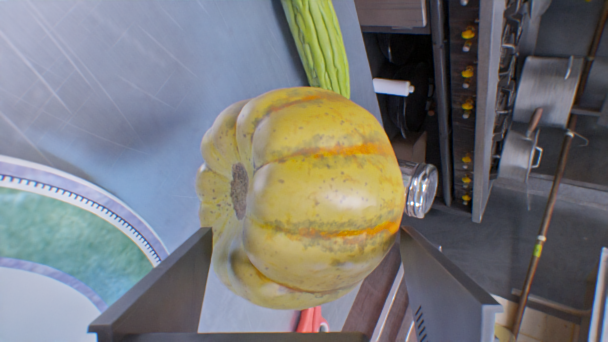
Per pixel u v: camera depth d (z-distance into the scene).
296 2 0.261
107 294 0.196
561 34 1.851
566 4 1.734
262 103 0.138
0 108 0.154
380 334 1.280
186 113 0.232
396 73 1.600
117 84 0.192
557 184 1.776
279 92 0.142
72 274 0.178
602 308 1.321
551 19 1.816
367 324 1.336
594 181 1.784
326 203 0.120
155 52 0.206
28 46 0.157
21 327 0.170
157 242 0.210
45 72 0.164
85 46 0.176
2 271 0.156
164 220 0.236
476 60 1.150
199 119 0.242
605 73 1.903
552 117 1.628
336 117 0.133
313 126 0.128
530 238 1.827
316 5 0.263
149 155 0.217
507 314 1.666
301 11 0.264
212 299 0.290
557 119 1.625
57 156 0.176
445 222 2.005
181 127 0.231
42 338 0.179
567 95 1.553
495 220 1.931
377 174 0.131
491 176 1.783
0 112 0.154
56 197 0.161
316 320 0.436
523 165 1.623
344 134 0.131
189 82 0.229
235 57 0.256
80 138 0.183
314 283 0.130
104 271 0.191
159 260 0.215
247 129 0.138
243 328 0.334
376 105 0.475
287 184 0.119
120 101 0.195
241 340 0.079
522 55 1.785
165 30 0.208
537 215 1.881
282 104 0.137
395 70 1.676
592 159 1.850
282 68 0.301
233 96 0.263
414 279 0.135
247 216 0.132
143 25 0.197
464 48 1.102
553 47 1.920
